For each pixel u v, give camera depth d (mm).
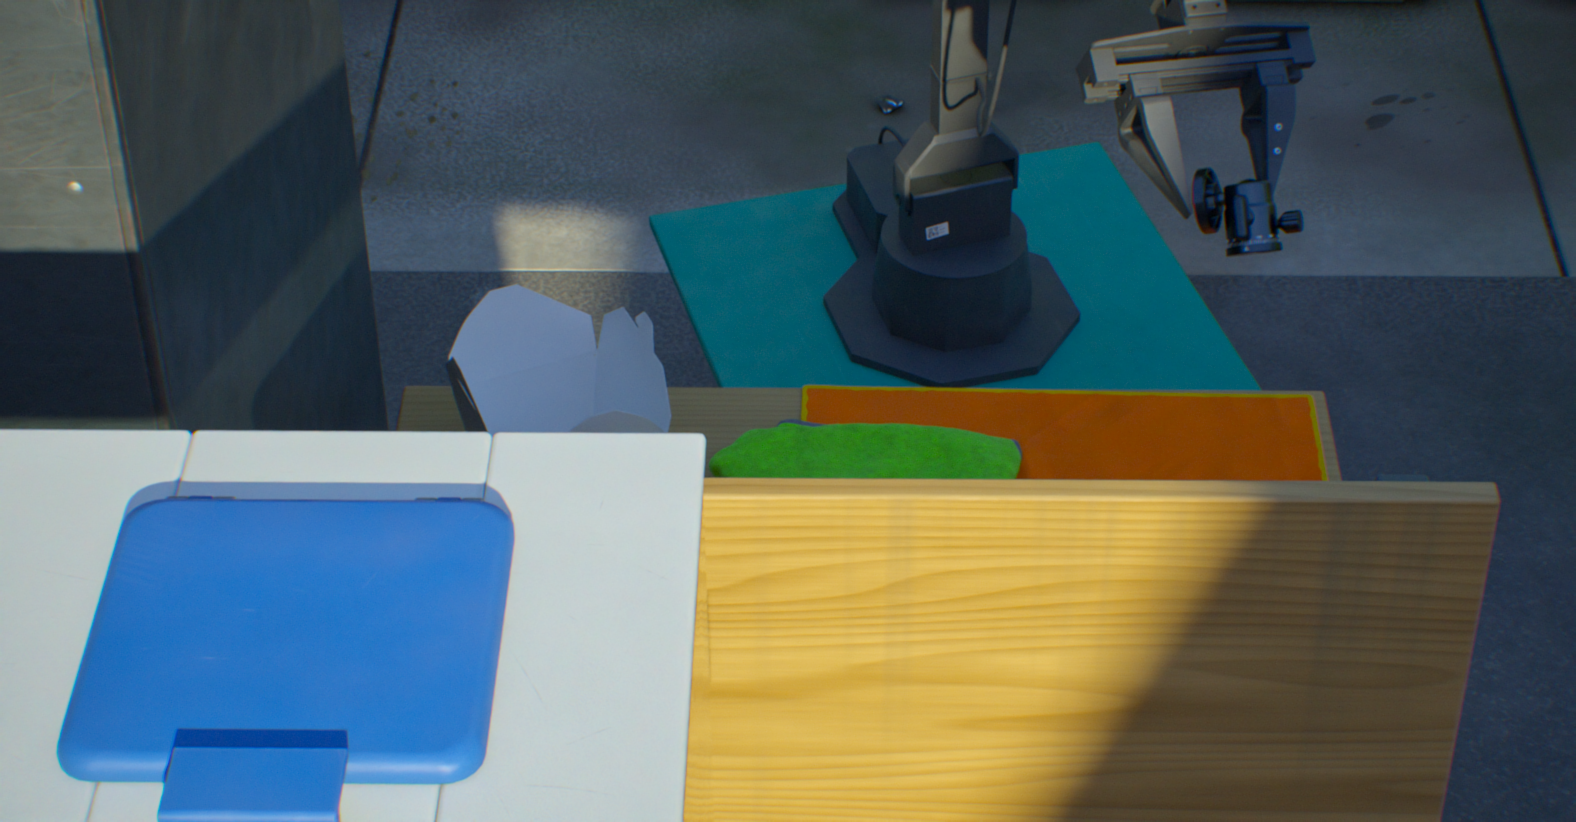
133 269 1524
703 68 4260
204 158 1672
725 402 2210
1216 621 1683
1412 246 3913
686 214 2668
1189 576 1662
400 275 3872
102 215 1501
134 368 1562
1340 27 4339
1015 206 2675
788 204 2679
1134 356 2503
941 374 2470
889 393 2216
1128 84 1900
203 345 1672
